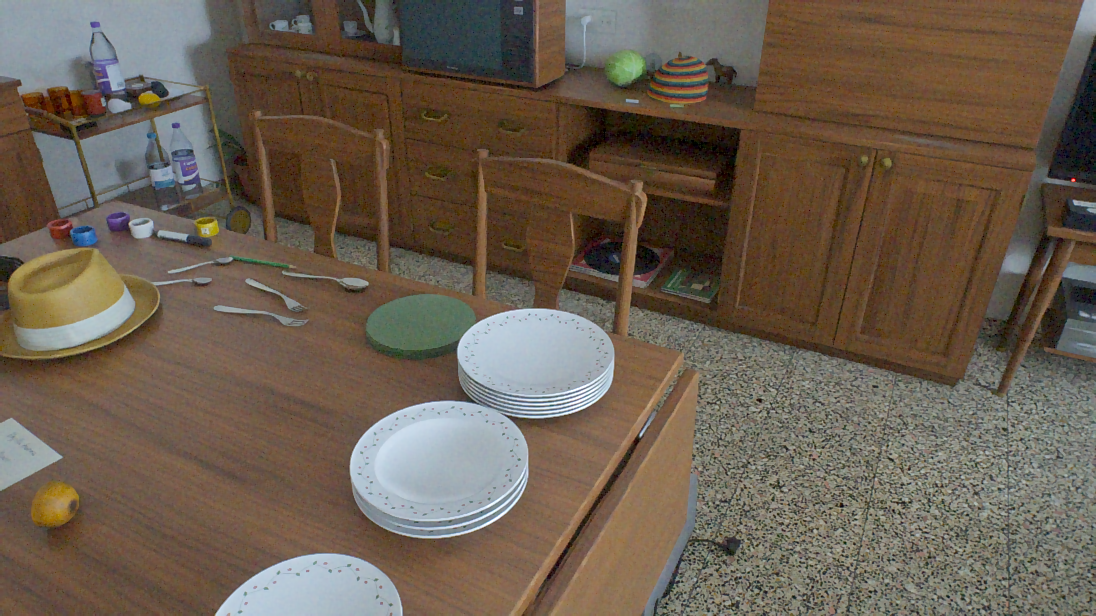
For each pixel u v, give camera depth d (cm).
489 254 309.1
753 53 272.7
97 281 131.0
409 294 147.2
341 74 303.0
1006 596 180.0
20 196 260.6
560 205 159.4
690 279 292.6
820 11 227.1
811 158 234.3
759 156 241.7
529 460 106.8
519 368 118.1
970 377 256.4
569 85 276.2
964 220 222.4
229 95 381.6
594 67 300.4
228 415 114.9
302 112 322.4
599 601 104.3
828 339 258.1
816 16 228.2
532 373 117.0
